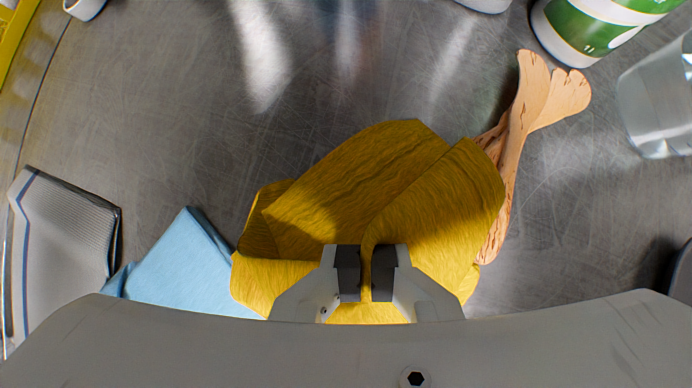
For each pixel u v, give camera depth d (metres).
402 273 0.081
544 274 0.170
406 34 0.180
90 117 0.192
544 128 0.173
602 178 0.169
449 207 0.103
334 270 0.084
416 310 0.065
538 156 0.173
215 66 0.186
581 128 0.172
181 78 0.187
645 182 0.167
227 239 0.181
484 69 0.177
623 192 0.168
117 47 0.194
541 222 0.171
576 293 0.168
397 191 0.117
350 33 0.182
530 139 0.173
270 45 0.184
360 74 0.180
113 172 0.188
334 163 0.121
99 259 0.175
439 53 0.178
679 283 0.158
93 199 0.185
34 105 0.200
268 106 0.182
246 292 0.160
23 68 0.206
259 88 0.183
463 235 0.111
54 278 0.183
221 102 0.184
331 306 0.087
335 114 0.180
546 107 0.160
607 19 0.110
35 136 0.198
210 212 0.182
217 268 0.174
